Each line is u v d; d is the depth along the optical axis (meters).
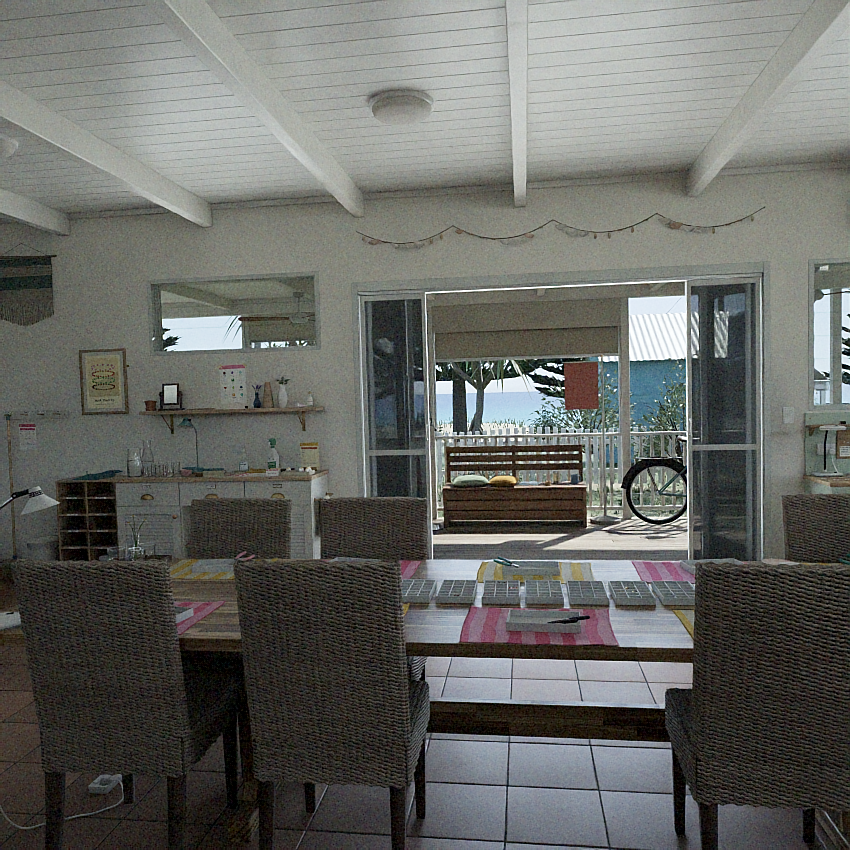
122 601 2.023
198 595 2.561
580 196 5.160
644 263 5.123
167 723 2.098
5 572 5.872
